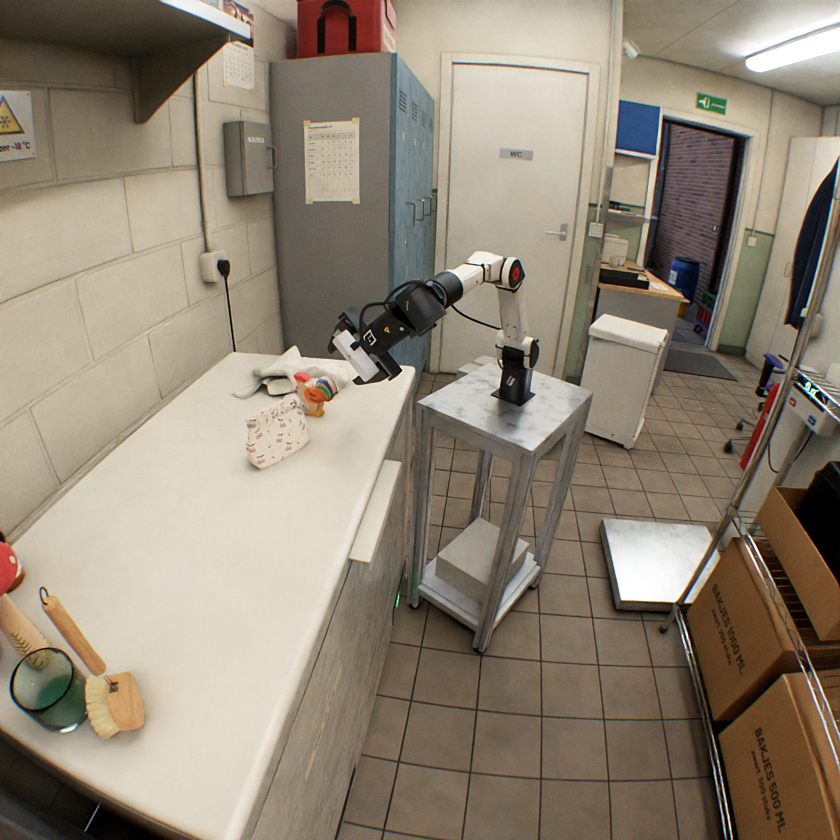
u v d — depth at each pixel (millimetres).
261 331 1719
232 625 525
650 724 1089
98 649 468
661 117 3024
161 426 939
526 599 1559
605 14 1884
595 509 1981
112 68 736
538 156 2412
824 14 1188
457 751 1081
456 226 2730
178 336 1202
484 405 1123
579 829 851
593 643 1373
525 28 2036
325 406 1024
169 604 544
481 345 3091
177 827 310
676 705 1128
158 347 1120
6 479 681
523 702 1206
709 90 2795
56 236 728
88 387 887
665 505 1984
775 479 1322
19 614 404
